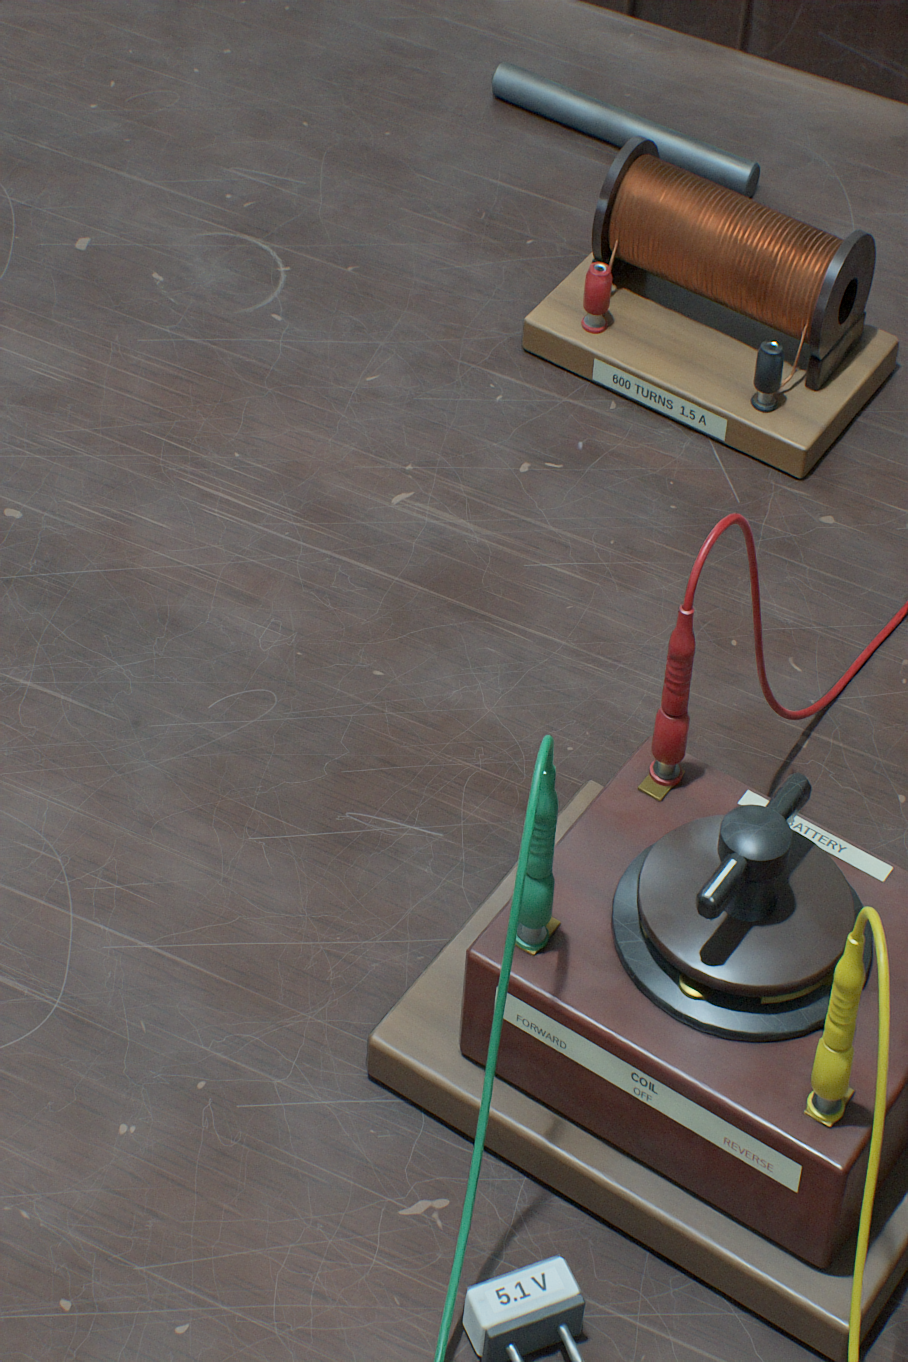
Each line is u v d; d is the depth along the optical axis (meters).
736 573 1.261
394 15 1.576
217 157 1.464
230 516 1.264
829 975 0.995
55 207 1.422
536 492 1.291
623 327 1.356
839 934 0.999
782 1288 0.970
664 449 1.320
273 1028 1.058
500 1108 1.015
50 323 1.354
